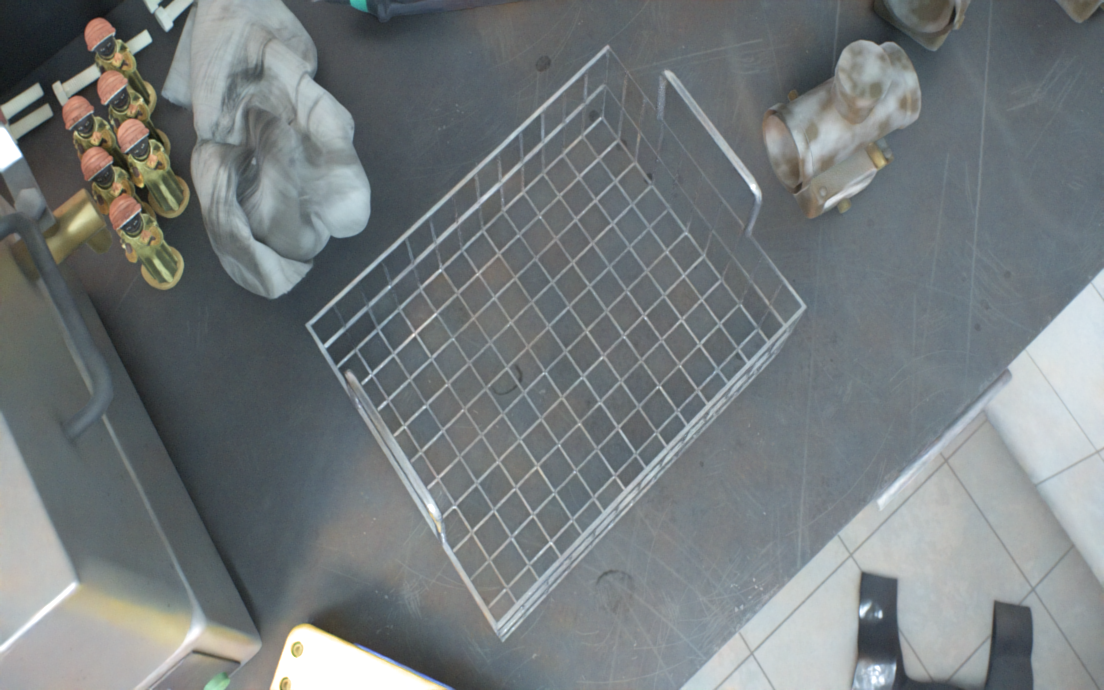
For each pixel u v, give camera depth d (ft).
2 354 1.534
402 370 2.423
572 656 2.263
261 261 2.299
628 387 2.410
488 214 2.519
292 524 2.336
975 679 4.958
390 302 2.464
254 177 2.387
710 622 2.279
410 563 2.313
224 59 2.431
